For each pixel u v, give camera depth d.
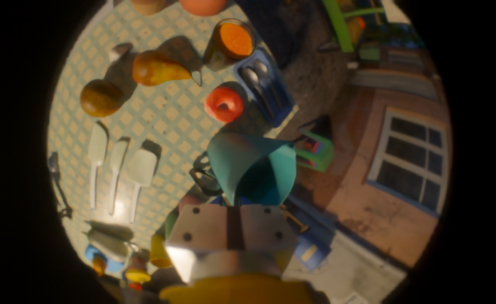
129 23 0.110
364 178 1.021
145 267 0.245
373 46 1.515
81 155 0.126
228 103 0.286
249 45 0.183
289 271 0.881
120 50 0.120
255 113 0.351
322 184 1.317
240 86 0.302
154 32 0.153
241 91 0.308
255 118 0.356
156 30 0.154
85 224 0.127
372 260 0.484
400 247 0.371
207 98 0.257
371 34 2.455
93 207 0.149
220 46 0.160
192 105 0.257
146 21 0.131
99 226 0.163
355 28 0.749
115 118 0.169
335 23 0.658
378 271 0.385
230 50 0.170
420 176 0.558
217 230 0.072
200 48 0.221
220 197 0.143
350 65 1.983
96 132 0.142
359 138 1.313
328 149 1.164
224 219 0.084
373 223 0.711
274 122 0.389
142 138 0.215
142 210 0.246
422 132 0.681
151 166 0.228
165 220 0.291
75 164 0.115
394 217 0.585
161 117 0.228
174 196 0.291
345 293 0.432
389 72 1.432
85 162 0.135
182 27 0.180
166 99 0.222
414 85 0.917
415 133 0.772
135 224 0.238
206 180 0.331
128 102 0.177
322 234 0.974
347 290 0.444
